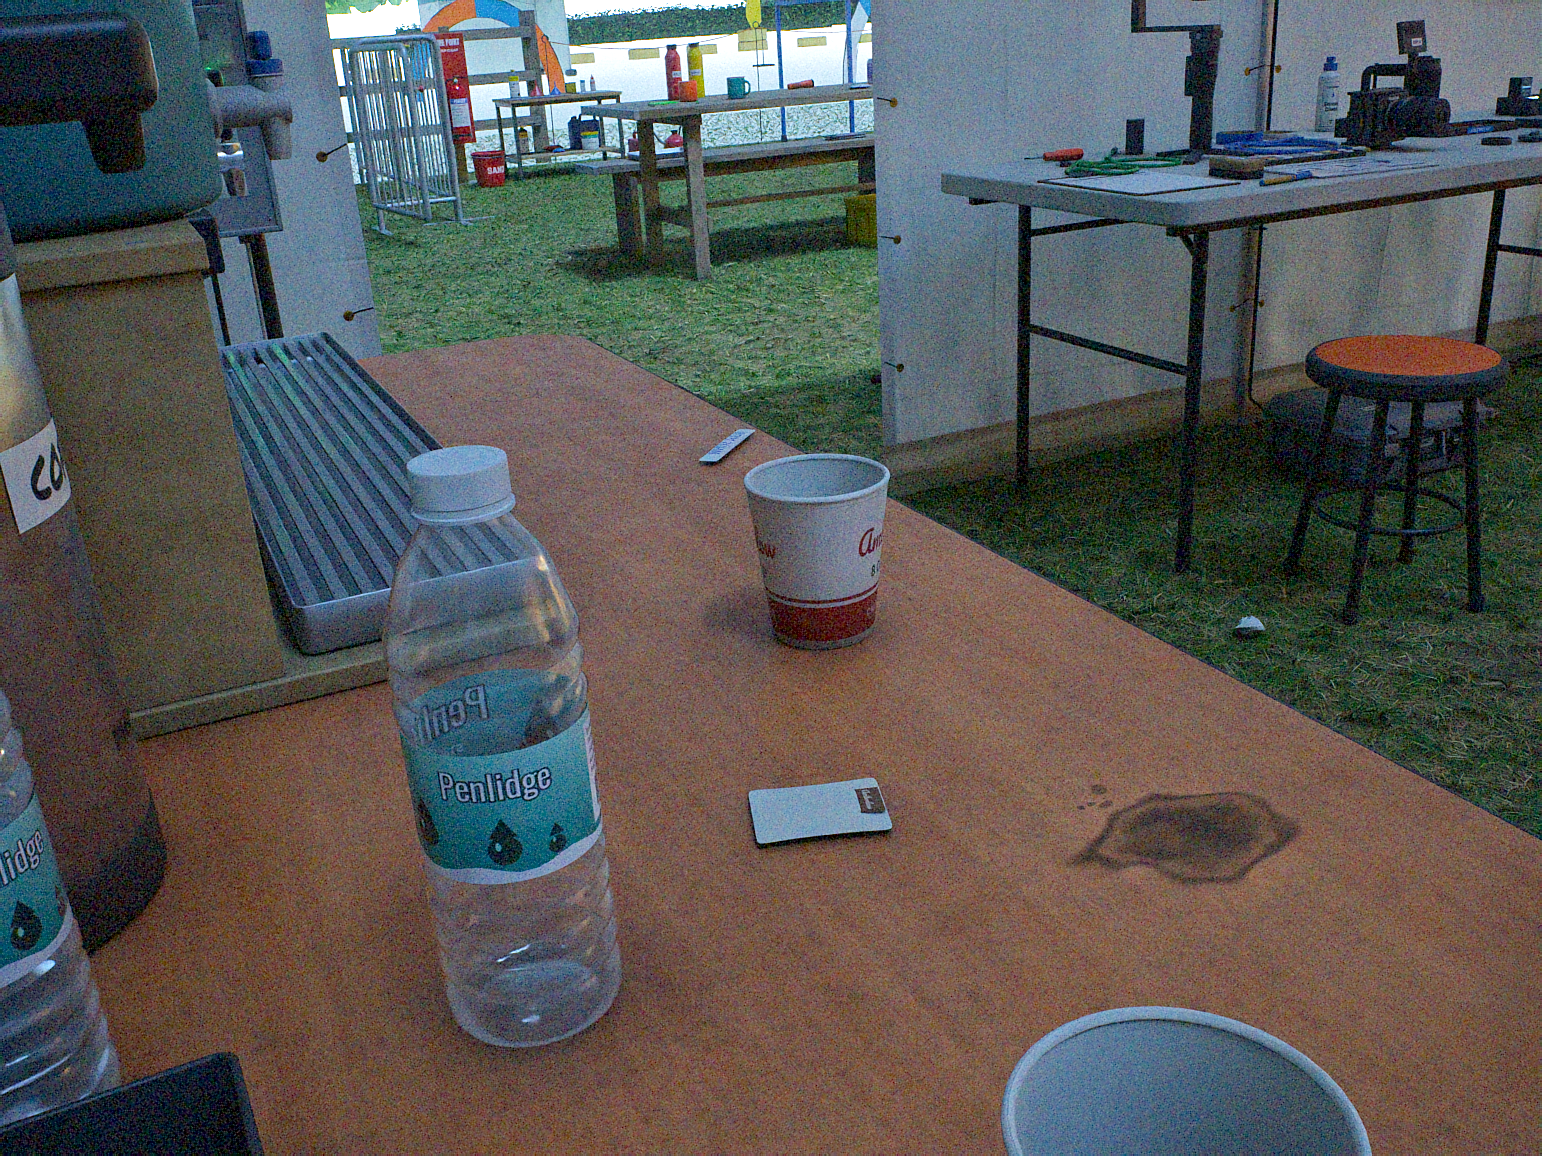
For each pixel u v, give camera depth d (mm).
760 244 6963
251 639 718
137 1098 391
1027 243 2959
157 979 522
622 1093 453
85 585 535
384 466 989
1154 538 2905
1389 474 3109
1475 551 2445
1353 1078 439
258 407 1177
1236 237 3487
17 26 468
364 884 574
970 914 532
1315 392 3254
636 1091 454
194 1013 503
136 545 678
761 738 671
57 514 515
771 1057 465
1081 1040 340
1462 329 3967
